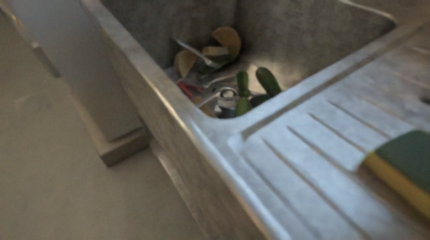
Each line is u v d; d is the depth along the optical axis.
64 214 1.102
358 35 0.553
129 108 1.112
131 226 1.055
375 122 0.317
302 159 0.279
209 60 0.818
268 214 0.230
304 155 0.283
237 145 0.286
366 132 0.306
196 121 0.312
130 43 0.448
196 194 0.504
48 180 1.216
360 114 0.327
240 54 0.935
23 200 1.154
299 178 0.263
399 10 0.505
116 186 1.181
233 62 0.906
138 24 0.711
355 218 0.236
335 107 0.336
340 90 0.360
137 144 1.255
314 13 0.615
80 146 1.349
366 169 0.271
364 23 0.535
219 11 0.865
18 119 1.494
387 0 0.538
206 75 0.829
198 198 0.504
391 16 0.493
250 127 0.305
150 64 0.403
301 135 0.299
